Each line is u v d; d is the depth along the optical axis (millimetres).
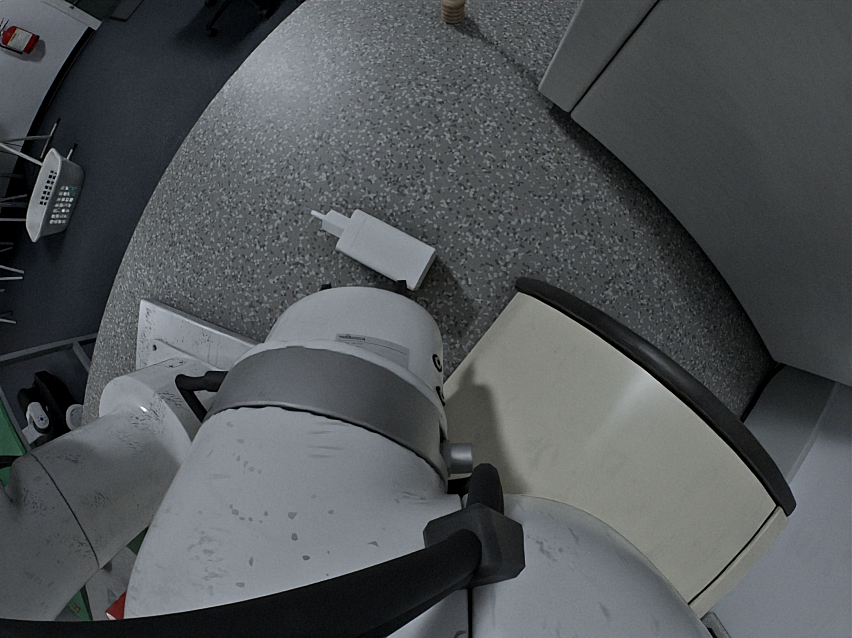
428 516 61
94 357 284
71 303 1261
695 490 109
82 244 1213
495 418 180
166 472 173
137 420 174
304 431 69
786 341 191
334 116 242
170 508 53
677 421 120
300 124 244
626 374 140
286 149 247
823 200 79
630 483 124
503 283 253
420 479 77
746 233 160
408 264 208
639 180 236
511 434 167
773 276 161
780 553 131
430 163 244
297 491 58
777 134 83
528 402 169
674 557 107
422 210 249
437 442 93
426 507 65
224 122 245
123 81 1084
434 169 245
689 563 104
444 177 245
